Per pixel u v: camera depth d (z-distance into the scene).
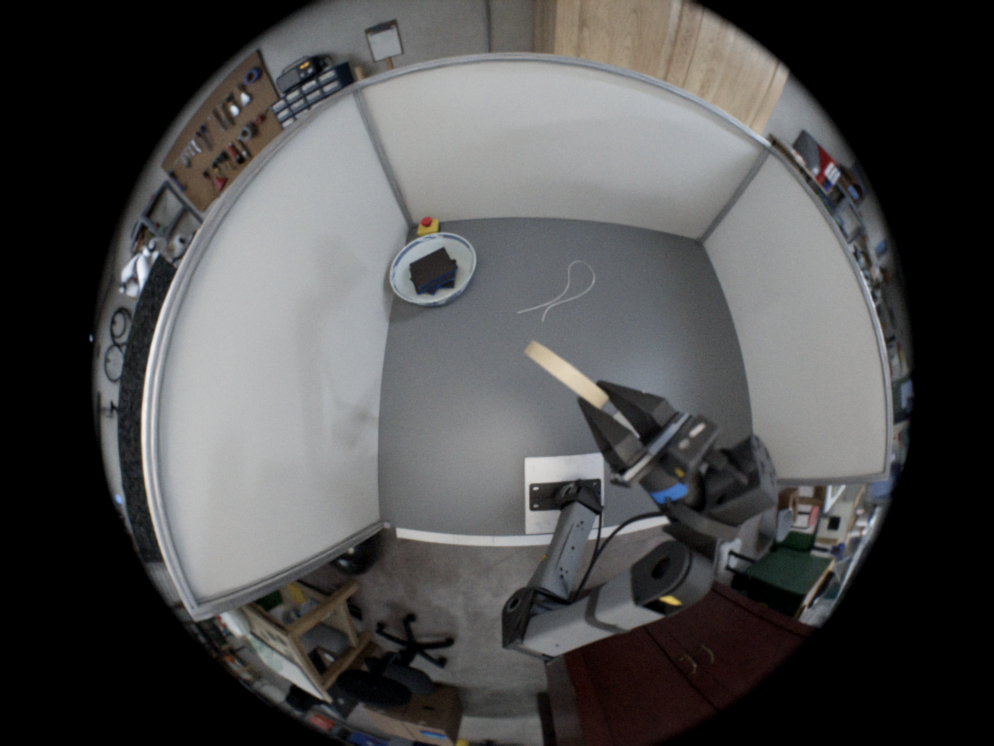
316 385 0.409
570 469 0.603
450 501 0.603
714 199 0.597
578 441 0.638
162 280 0.219
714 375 0.671
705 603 0.548
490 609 1.030
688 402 0.652
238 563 0.129
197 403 0.144
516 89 0.371
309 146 0.260
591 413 0.263
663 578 0.131
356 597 1.019
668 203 0.691
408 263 0.737
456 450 0.641
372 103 0.352
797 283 0.373
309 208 0.328
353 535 0.437
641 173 0.594
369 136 0.445
